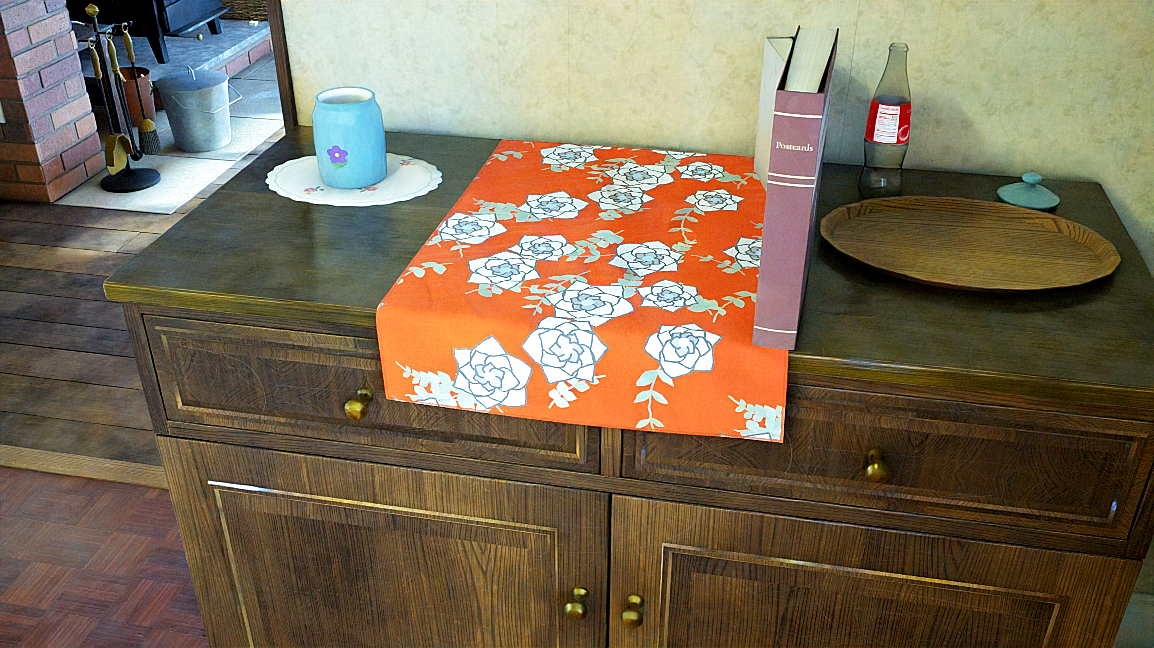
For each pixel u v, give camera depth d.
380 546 1.402
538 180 1.521
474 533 1.358
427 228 1.386
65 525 2.259
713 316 1.186
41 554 2.181
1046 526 1.182
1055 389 1.082
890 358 1.111
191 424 1.365
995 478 1.159
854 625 1.306
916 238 1.351
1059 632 1.254
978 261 1.296
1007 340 1.142
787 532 1.259
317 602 1.483
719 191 1.486
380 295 1.231
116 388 2.711
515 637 1.438
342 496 1.375
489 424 1.262
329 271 1.283
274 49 1.690
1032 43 1.469
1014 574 1.224
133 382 2.735
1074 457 1.126
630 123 1.645
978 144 1.554
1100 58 1.461
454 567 1.394
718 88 1.590
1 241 3.455
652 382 1.165
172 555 2.180
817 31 1.174
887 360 1.109
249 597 1.509
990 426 1.129
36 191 3.689
